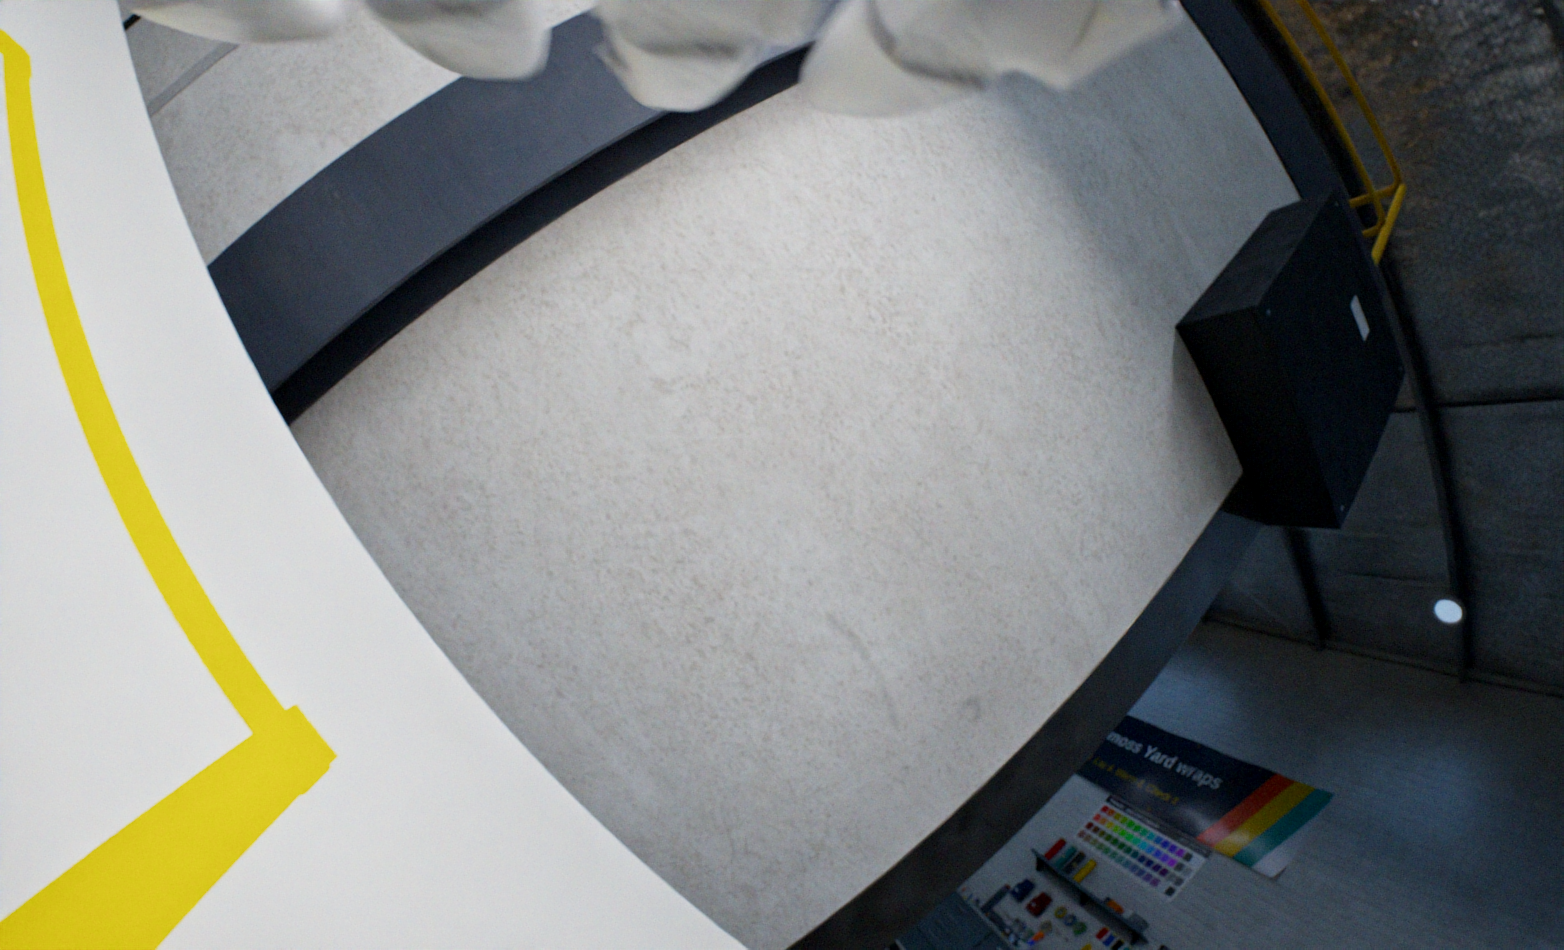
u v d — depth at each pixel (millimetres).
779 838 823
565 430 769
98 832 94
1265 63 1243
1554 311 1740
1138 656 1004
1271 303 878
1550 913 1301
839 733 851
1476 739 2824
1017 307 949
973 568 913
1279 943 2978
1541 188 1508
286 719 227
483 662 731
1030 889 5173
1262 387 944
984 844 913
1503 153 1629
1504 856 1942
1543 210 1557
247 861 147
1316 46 2299
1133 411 1010
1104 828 5286
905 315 896
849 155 882
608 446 783
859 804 856
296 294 566
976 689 911
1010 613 929
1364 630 4402
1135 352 1017
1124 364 1008
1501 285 2022
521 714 740
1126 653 996
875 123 896
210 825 142
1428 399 2895
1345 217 999
